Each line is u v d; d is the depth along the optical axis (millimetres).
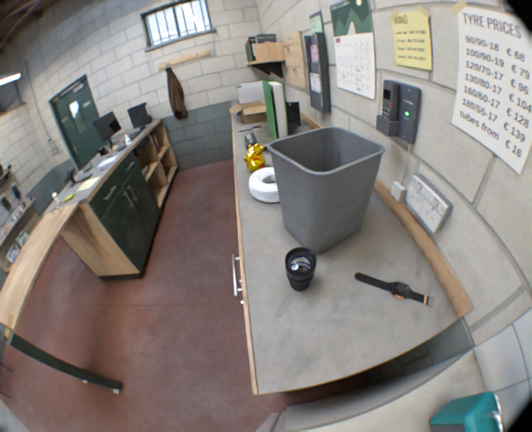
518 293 133
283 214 607
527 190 120
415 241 511
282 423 441
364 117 684
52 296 1552
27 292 530
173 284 1607
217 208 2280
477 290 261
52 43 1232
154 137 2504
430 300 372
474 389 141
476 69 150
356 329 384
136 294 1557
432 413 164
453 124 286
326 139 575
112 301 1509
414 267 457
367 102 626
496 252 212
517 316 118
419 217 499
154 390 935
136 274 1638
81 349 1116
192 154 3045
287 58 1321
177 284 1604
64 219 935
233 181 2650
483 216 251
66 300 1515
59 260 2012
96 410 719
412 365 481
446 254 387
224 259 1743
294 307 458
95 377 745
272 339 407
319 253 554
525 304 104
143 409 812
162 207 2440
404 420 184
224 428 746
